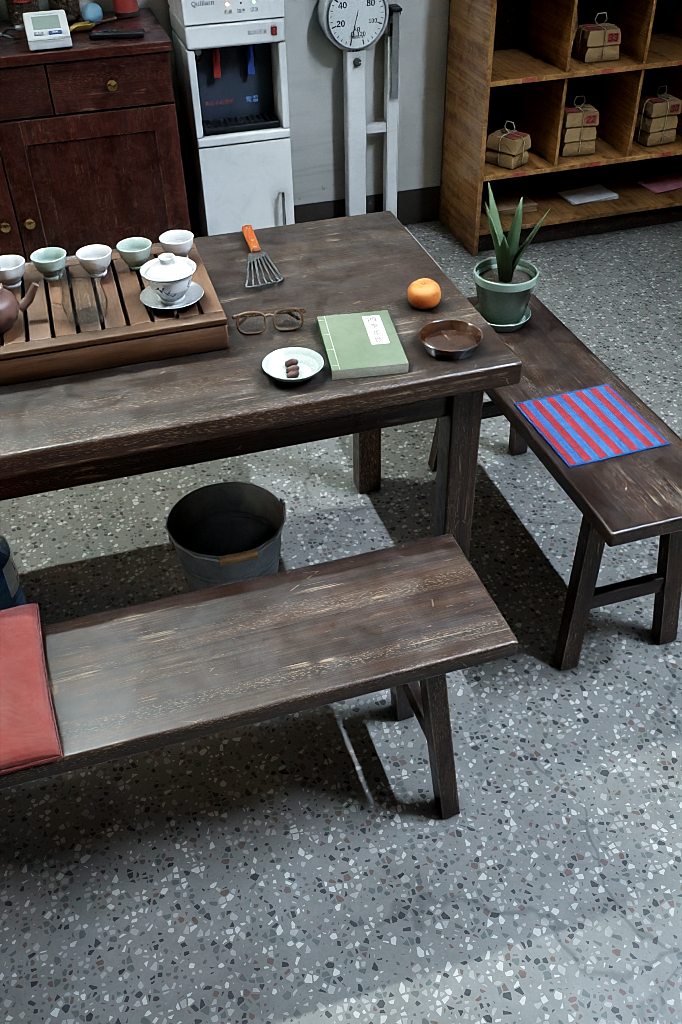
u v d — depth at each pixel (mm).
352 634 1530
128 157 2966
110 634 1541
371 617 1557
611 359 3017
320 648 1508
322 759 1887
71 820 1795
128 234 3115
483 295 2218
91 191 2997
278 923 1633
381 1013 1516
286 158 3193
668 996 1527
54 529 2442
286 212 3309
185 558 2047
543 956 1580
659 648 2089
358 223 2097
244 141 3118
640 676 2030
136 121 2900
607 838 1742
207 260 1971
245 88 3129
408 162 3684
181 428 1522
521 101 3620
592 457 1871
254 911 1650
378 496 2516
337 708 1983
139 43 2762
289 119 3454
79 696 1445
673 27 3596
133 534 2420
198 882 1694
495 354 1659
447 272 3508
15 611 1534
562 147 3537
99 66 2778
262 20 2911
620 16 3406
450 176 3659
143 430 1507
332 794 1825
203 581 2067
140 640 1530
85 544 2395
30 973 1577
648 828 1755
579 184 3869
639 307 3273
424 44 3427
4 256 1760
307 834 1761
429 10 3360
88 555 2363
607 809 1788
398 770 1863
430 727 1632
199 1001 1537
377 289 1855
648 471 1838
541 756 1881
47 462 1490
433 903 1654
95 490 2562
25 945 1613
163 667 1485
